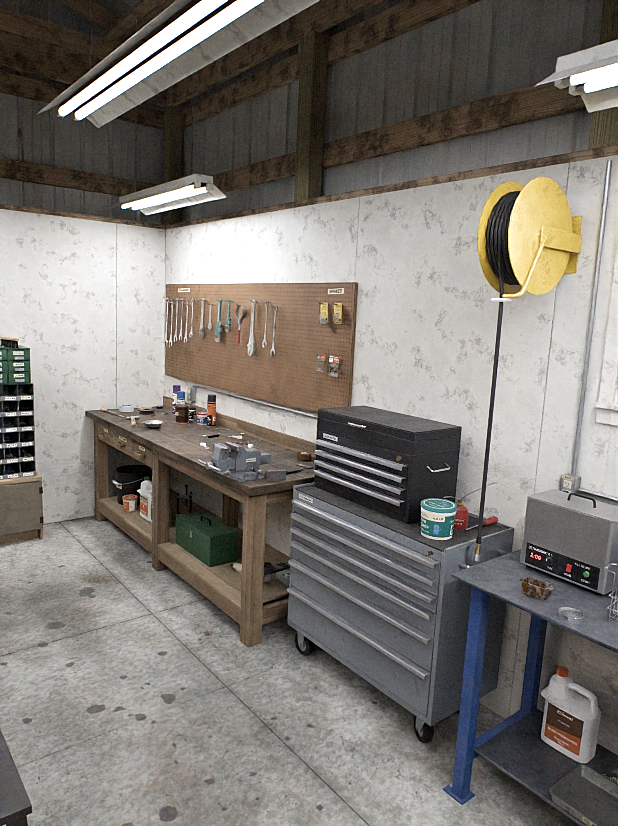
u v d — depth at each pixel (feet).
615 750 7.861
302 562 10.205
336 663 10.475
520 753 7.530
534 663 8.262
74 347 16.029
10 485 14.510
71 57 14.881
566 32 8.254
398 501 8.731
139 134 16.694
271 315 13.168
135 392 17.270
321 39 11.723
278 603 11.274
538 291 7.432
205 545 12.599
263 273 13.449
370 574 8.908
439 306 9.678
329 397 11.818
